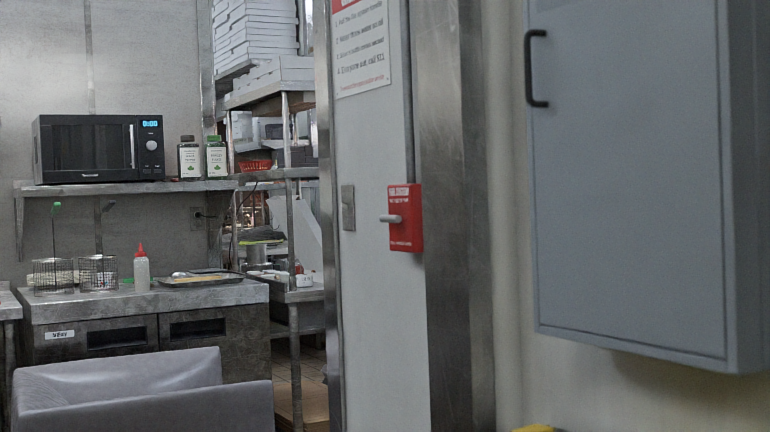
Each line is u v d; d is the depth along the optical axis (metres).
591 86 1.139
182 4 4.143
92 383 2.843
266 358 3.526
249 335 3.493
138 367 2.941
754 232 0.959
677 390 1.185
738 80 0.946
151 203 4.085
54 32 3.888
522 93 1.469
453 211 1.472
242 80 4.000
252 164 3.964
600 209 1.135
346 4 2.079
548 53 1.217
